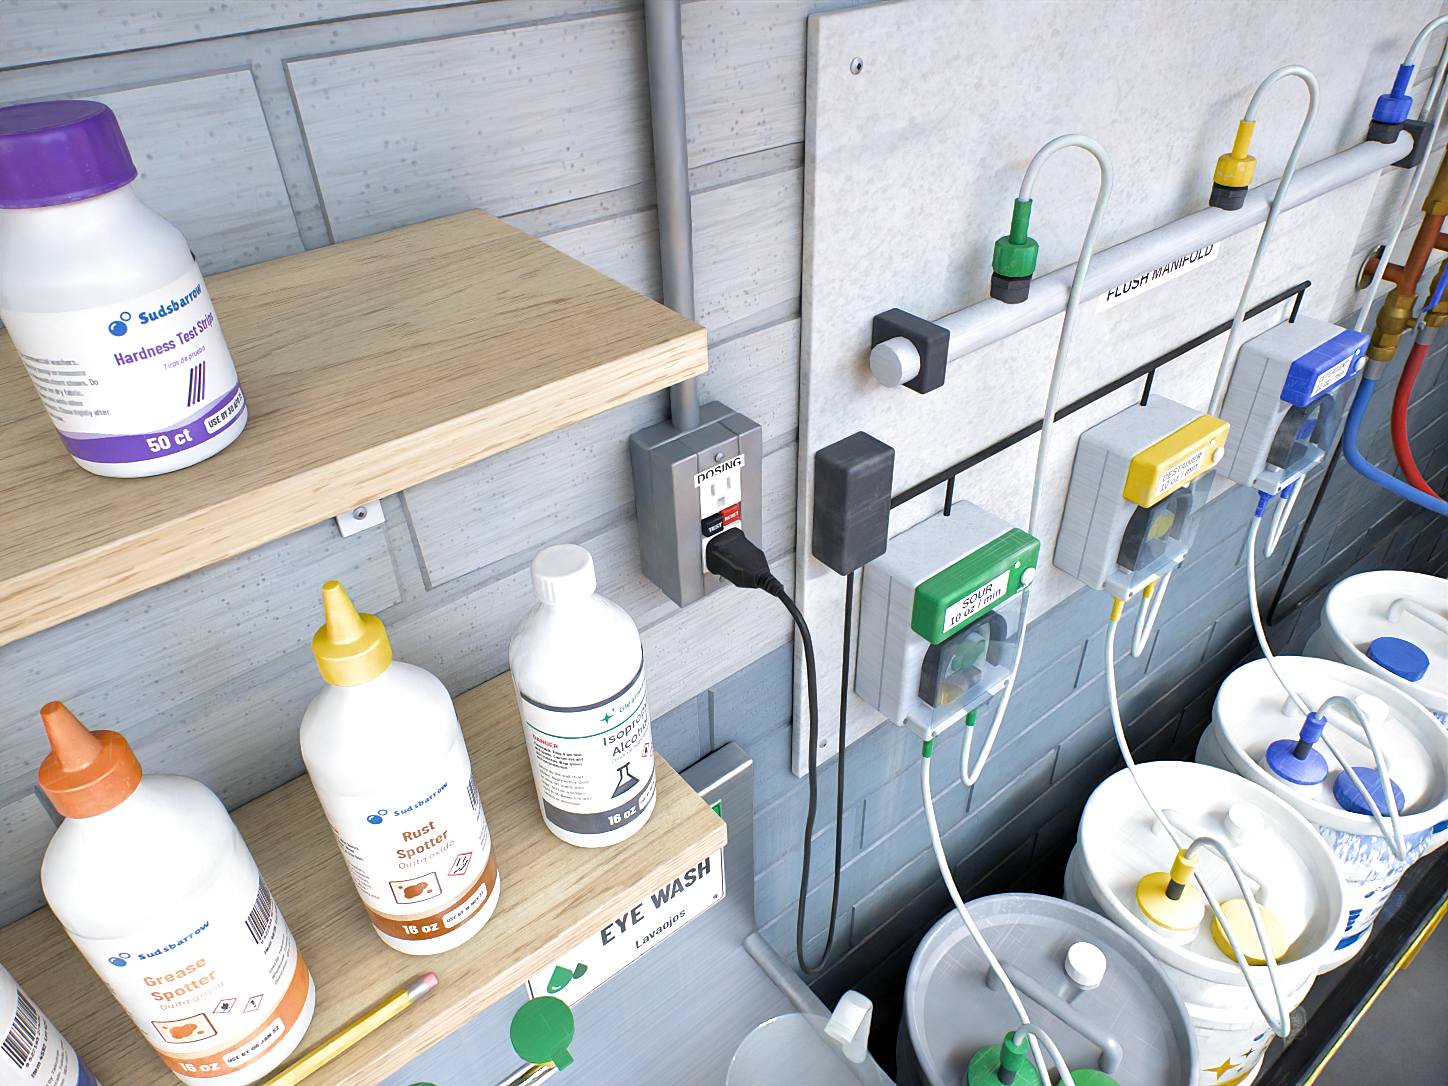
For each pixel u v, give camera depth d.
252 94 0.415
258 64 0.414
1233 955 1.084
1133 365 0.991
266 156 0.429
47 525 0.283
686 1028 0.929
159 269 0.277
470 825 0.468
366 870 0.452
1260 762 1.306
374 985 0.485
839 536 0.752
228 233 0.433
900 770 1.124
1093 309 0.893
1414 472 1.547
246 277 0.431
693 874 0.867
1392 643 1.440
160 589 0.487
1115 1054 0.978
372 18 0.432
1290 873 1.173
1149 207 0.873
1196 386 1.108
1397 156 1.039
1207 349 1.081
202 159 0.414
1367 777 1.257
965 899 1.463
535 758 0.511
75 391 0.280
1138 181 0.842
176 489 0.296
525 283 0.416
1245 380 1.139
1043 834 1.552
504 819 0.562
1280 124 0.951
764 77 0.571
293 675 0.559
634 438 0.627
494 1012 0.778
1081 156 0.775
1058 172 0.766
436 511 0.567
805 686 0.883
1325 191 0.971
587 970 0.831
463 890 0.478
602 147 0.527
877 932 1.303
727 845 0.886
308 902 0.523
